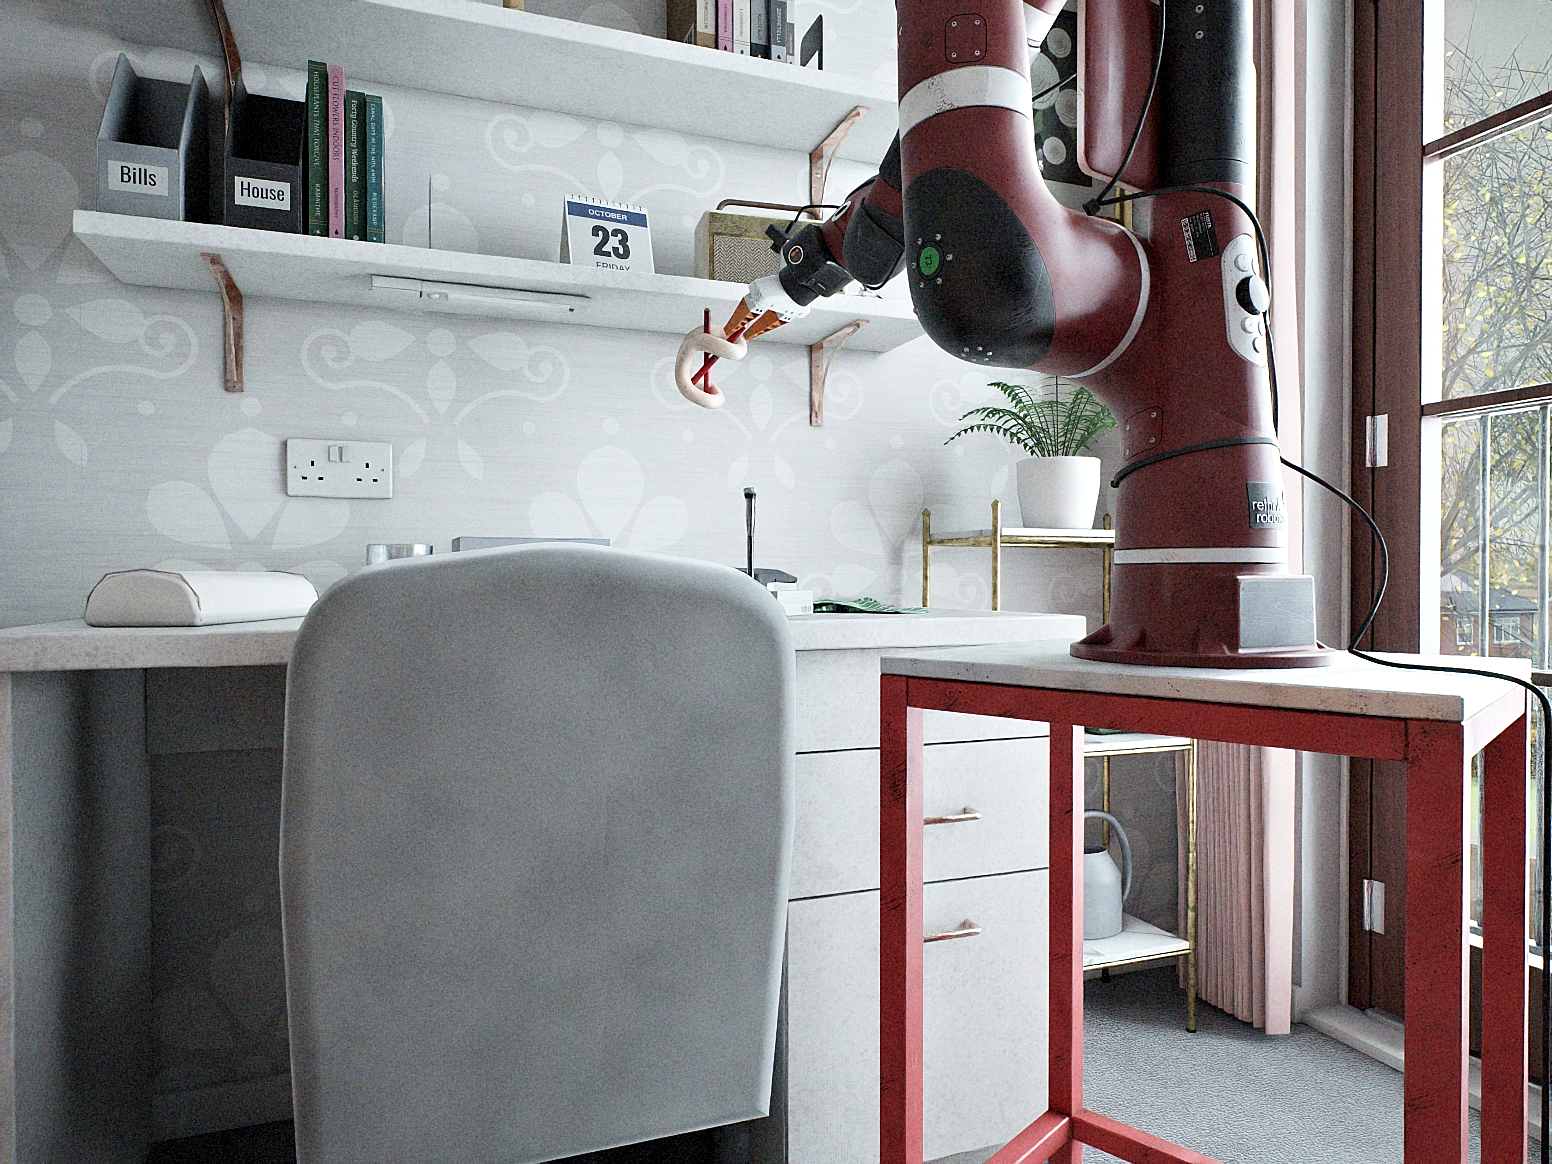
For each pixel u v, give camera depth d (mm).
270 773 1436
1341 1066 1589
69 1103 1031
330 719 839
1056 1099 1085
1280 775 1670
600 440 1601
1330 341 1758
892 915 849
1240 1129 1408
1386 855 1701
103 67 1355
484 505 1538
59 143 1338
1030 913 1277
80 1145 1065
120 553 1367
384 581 844
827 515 1743
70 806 1038
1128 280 799
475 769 890
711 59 1431
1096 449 1946
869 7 1763
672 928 985
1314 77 1738
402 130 1490
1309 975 1755
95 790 1121
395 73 1450
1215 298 790
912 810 847
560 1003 957
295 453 1436
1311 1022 1729
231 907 1420
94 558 1357
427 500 1508
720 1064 1031
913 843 848
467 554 893
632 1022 987
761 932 1022
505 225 1545
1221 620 758
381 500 1485
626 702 929
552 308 1415
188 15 1300
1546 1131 651
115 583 967
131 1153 1260
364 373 1475
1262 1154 1347
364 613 835
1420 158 1640
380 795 864
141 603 968
